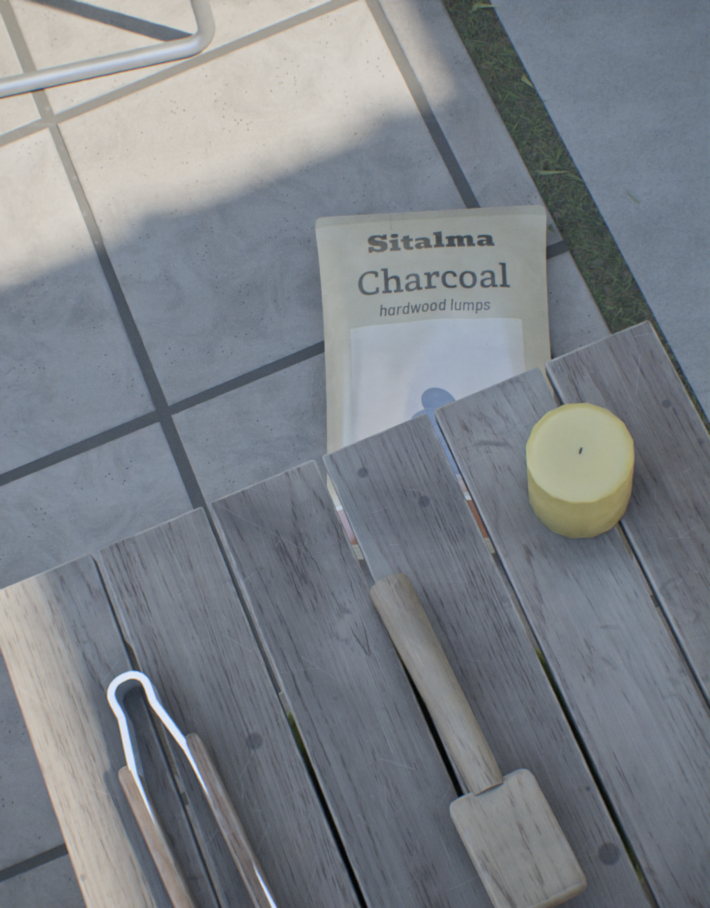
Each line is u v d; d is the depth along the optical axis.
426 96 2.106
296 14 2.169
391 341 1.908
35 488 1.992
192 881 1.202
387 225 1.987
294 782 1.218
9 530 1.978
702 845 1.172
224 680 1.249
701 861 1.168
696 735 1.197
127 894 1.205
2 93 2.163
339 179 2.081
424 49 2.128
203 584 1.275
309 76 2.134
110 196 2.109
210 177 2.102
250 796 1.219
